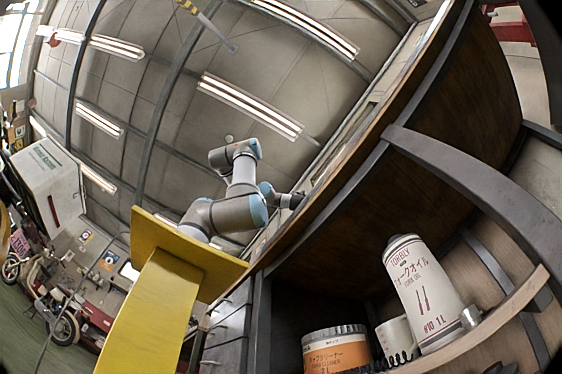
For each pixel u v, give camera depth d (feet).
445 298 0.459
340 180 1.237
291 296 1.776
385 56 5.318
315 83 6.187
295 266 1.711
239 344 1.128
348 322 1.797
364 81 5.993
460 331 0.304
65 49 3.560
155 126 6.476
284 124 6.145
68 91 4.590
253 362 0.920
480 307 0.819
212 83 5.378
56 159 1.635
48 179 1.361
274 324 1.392
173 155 7.355
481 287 0.937
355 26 4.796
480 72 0.659
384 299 2.034
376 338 1.671
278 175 8.195
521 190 0.198
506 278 0.633
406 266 0.714
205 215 1.309
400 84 0.904
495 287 0.765
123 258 10.318
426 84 0.789
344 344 0.806
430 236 1.561
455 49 0.571
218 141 7.411
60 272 5.644
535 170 0.583
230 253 10.882
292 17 4.078
